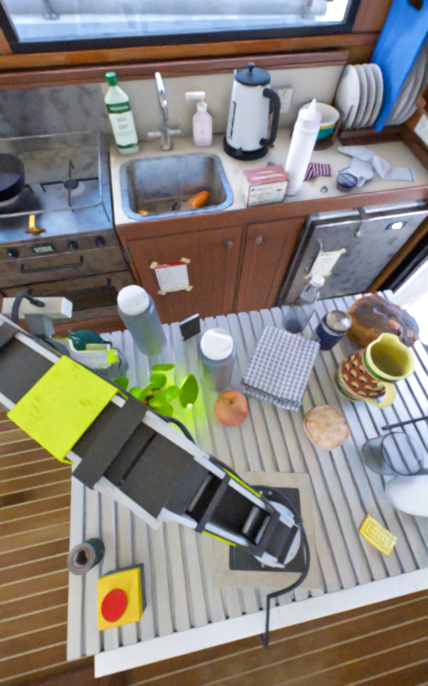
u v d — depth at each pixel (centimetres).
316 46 102.1
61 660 111.6
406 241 125.1
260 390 63.7
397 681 111.0
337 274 131.2
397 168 105.7
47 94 93.1
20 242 88.0
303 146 83.4
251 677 110.7
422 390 70.1
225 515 38.3
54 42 88.8
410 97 102.2
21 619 116.6
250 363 64.7
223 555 53.3
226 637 49.3
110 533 55.2
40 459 143.1
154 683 109.4
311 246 109.8
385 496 59.0
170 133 104.2
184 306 137.9
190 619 50.9
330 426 60.8
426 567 54.2
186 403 57.9
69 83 91.0
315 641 115.6
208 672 111.0
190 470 25.4
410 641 116.2
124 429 22.3
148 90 97.6
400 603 121.4
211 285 127.3
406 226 110.8
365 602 51.7
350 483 59.9
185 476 25.1
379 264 130.9
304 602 51.5
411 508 51.8
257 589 52.9
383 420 65.9
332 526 56.5
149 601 50.9
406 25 91.4
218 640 49.1
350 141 112.2
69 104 96.5
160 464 21.2
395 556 55.6
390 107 103.2
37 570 123.7
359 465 61.5
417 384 69.9
